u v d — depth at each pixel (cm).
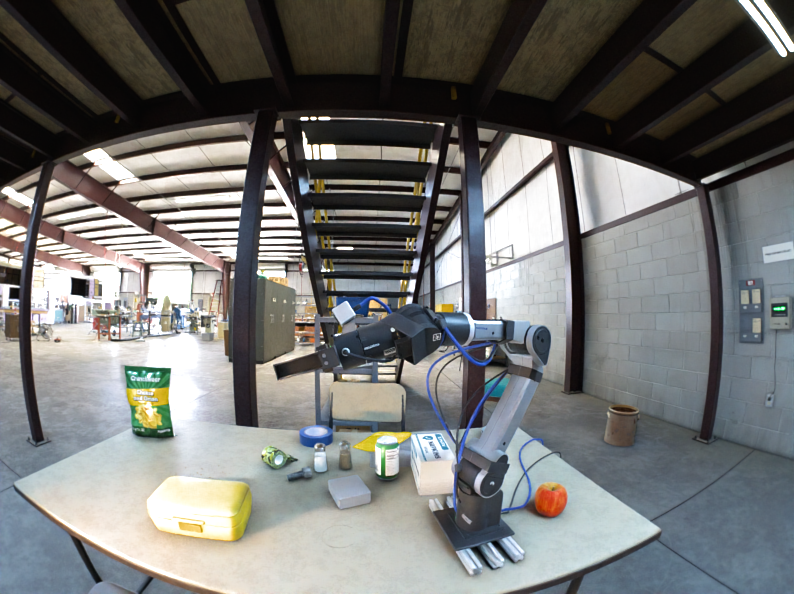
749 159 137.2
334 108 153.6
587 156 389.7
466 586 34.6
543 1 78.9
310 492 63.2
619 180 328.2
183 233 1318.2
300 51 133.1
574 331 400.6
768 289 129.1
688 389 211.7
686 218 218.8
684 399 214.7
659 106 128.8
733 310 167.5
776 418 104.0
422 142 212.2
